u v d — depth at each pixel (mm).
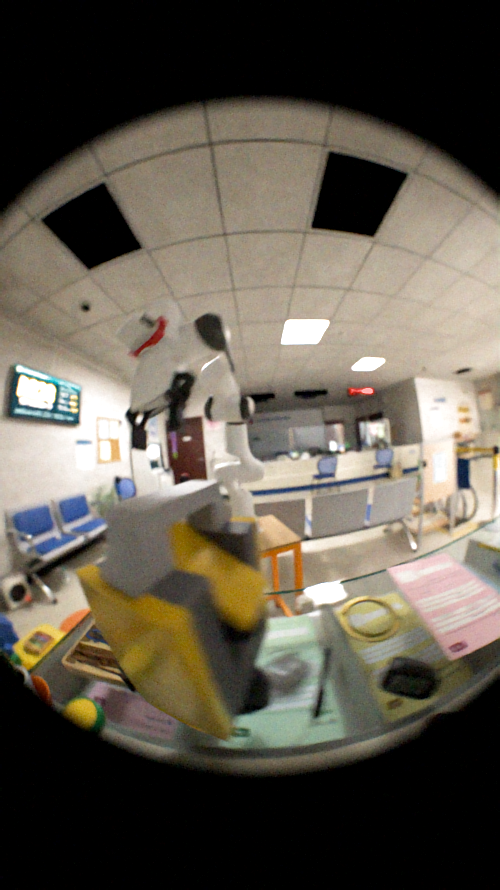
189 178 514
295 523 1421
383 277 1309
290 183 592
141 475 3077
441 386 4517
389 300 1622
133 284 1219
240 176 545
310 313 1998
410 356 3099
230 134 306
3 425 956
